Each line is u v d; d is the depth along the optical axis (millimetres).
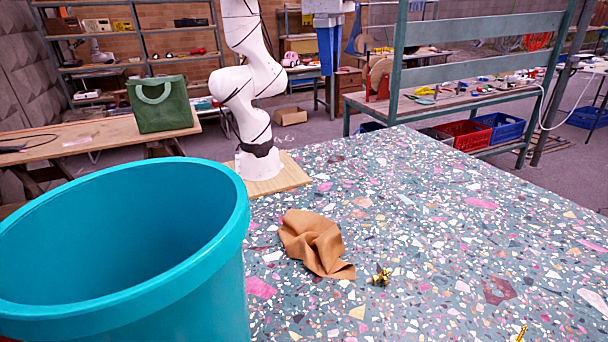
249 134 1008
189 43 4990
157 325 322
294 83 5584
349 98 2381
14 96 2727
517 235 799
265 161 1061
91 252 496
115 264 536
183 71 5131
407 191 1004
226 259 344
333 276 699
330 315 615
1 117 2450
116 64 3514
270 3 5214
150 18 4642
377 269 716
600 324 576
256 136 1011
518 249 754
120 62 3637
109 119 2200
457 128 2992
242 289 451
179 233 583
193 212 562
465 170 1111
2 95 2511
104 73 3910
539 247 758
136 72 4870
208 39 5075
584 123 3683
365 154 1261
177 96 1871
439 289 660
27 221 404
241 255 434
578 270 690
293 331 588
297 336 579
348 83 4117
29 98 2951
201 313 360
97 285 509
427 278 687
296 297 656
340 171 1141
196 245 595
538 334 564
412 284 674
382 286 672
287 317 615
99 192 493
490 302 627
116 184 507
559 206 901
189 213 565
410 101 2233
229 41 882
